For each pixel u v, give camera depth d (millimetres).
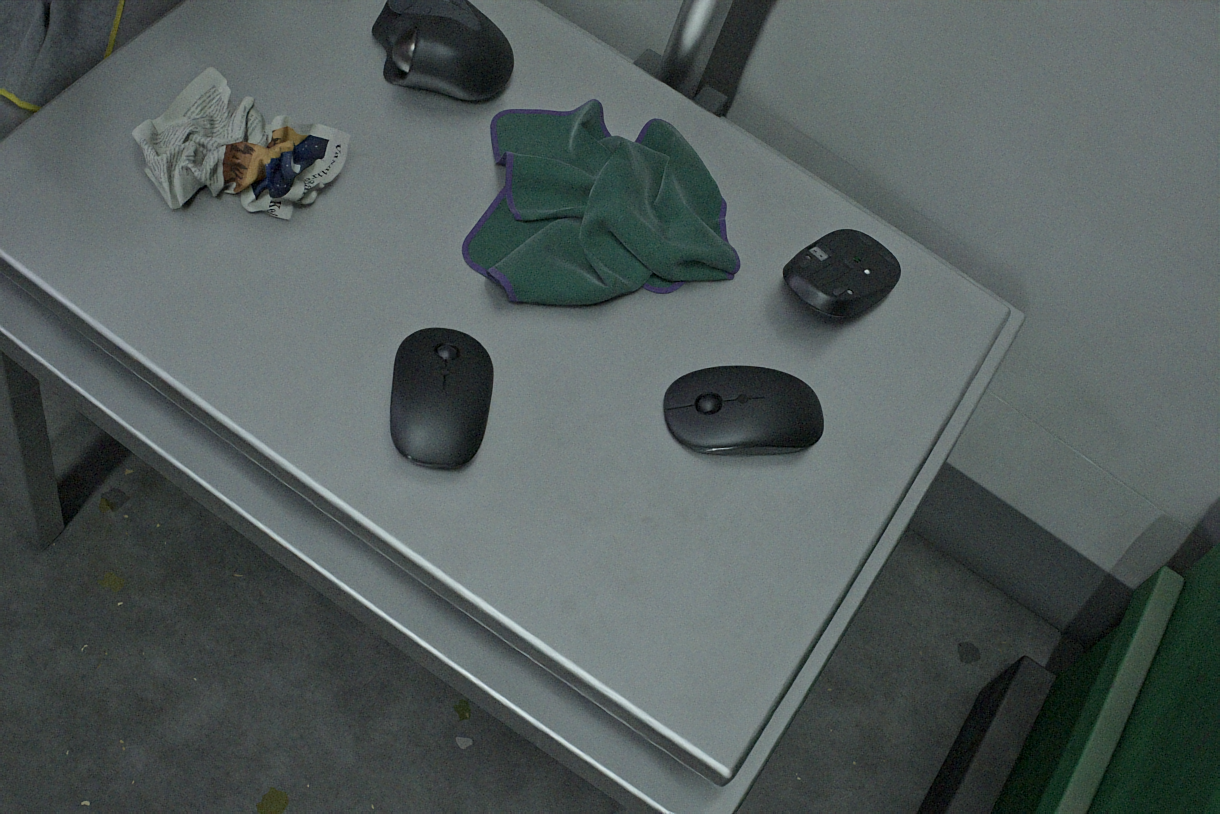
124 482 1390
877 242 1076
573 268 989
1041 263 1242
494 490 904
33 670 1272
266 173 946
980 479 1468
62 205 935
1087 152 1139
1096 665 1299
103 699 1276
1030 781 1262
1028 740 1357
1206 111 1053
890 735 1449
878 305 1058
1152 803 949
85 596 1321
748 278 1041
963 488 1491
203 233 950
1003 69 1130
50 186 940
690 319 1009
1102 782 1076
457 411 898
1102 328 1253
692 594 900
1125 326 1237
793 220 1081
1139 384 1272
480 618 871
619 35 1325
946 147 1214
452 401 900
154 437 949
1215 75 1028
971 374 1047
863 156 1270
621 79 1115
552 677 931
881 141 1248
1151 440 1308
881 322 1050
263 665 1332
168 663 1309
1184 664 1069
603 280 989
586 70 1111
